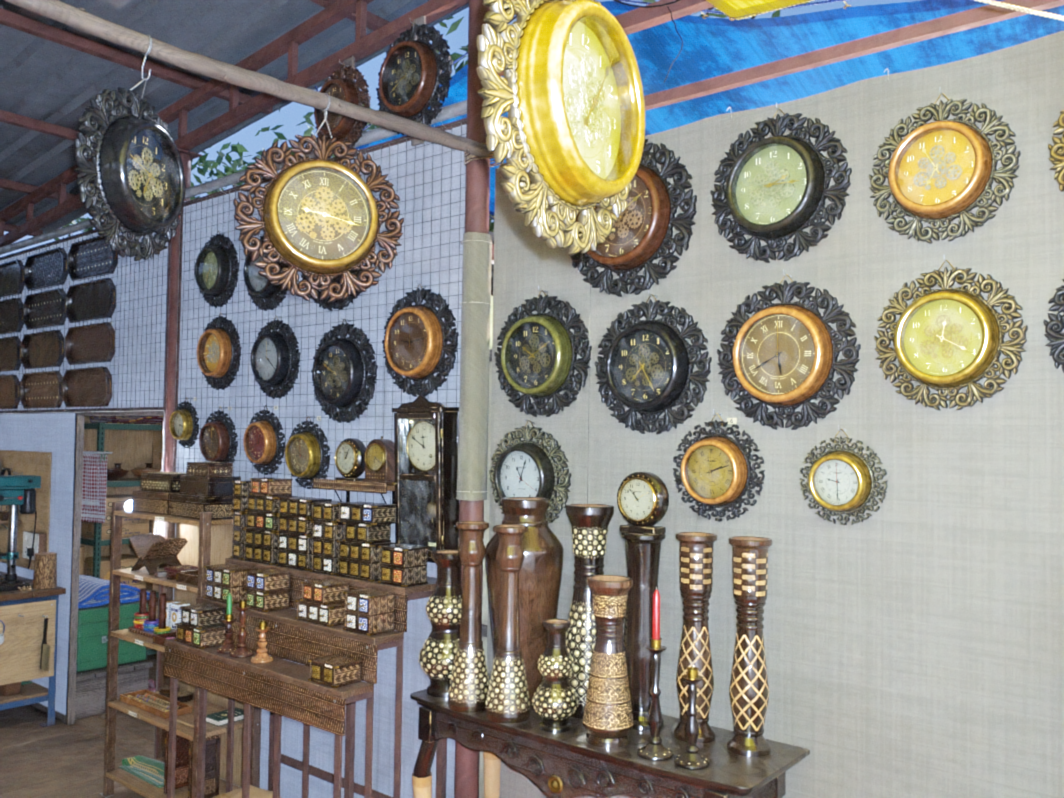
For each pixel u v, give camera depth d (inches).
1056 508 81.59
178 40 163.39
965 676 85.86
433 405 127.79
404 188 139.22
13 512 208.17
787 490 97.83
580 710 103.45
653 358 106.31
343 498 146.79
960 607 86.35
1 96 180.09
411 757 134.33
